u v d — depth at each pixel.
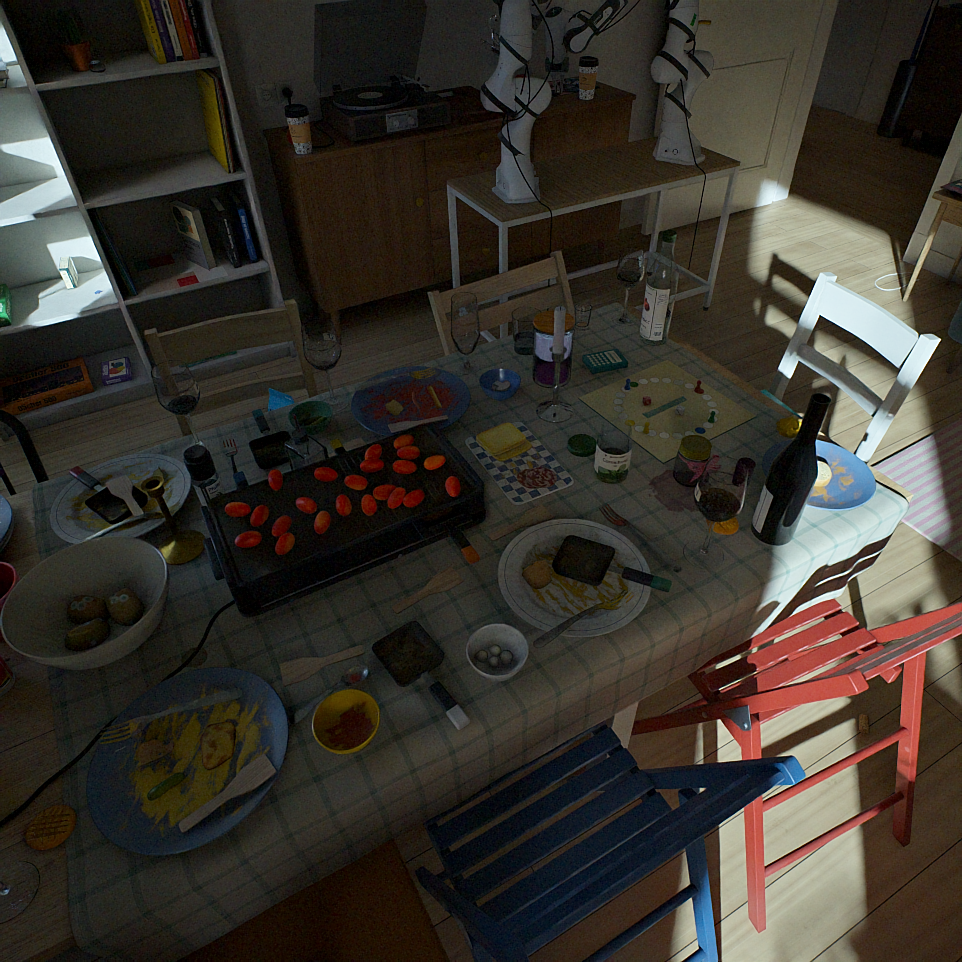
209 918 0.926
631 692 1.184
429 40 2.990
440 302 1.846
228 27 2.616
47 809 0.915
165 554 1.252
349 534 1.159
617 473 1.346
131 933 0.850
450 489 1.204
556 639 1.107
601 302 3.457
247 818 0.911
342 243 2.879
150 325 3.104
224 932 0.974
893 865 1.536
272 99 2.822
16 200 2.444
